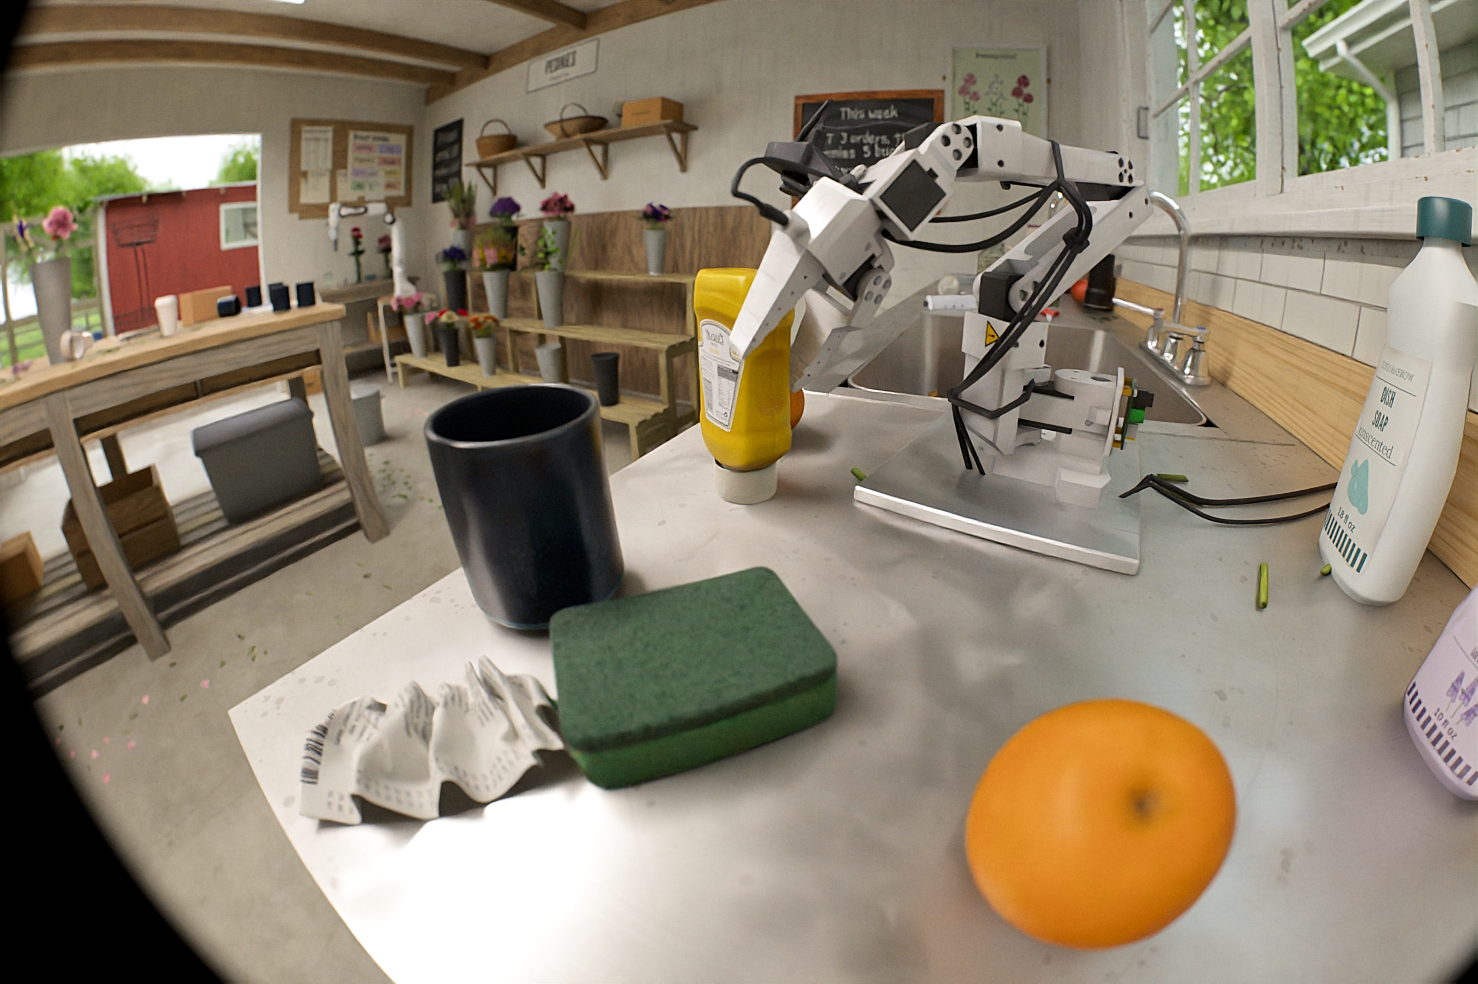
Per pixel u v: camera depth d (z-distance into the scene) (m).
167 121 1.191
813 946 0.070
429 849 0.068
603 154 2.915
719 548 0.257
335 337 1.171
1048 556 0.252
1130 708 0.090
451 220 3.157
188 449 1.382
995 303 0.299
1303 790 0.083
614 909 0.072
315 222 2.701
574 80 2.910
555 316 2.649
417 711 0.106
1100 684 0.159
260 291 1.182
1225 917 0.053
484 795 0.094
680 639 0.152
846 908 0.082
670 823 0.104
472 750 0.108
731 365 0.279
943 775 0.127
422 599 0.174
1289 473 0.320
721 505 0.302
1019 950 0.064
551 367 2.384
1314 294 0.391
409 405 2.659
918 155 0.233
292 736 0.077
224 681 0.488
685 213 2.821
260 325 0.891
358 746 0.081
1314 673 0.131
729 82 2.572
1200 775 0.065
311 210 2.636
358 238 2.987
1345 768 0.082
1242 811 0.086
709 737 0.126
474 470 0.149
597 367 2.220
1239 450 0.375
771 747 0.139
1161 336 0.758
